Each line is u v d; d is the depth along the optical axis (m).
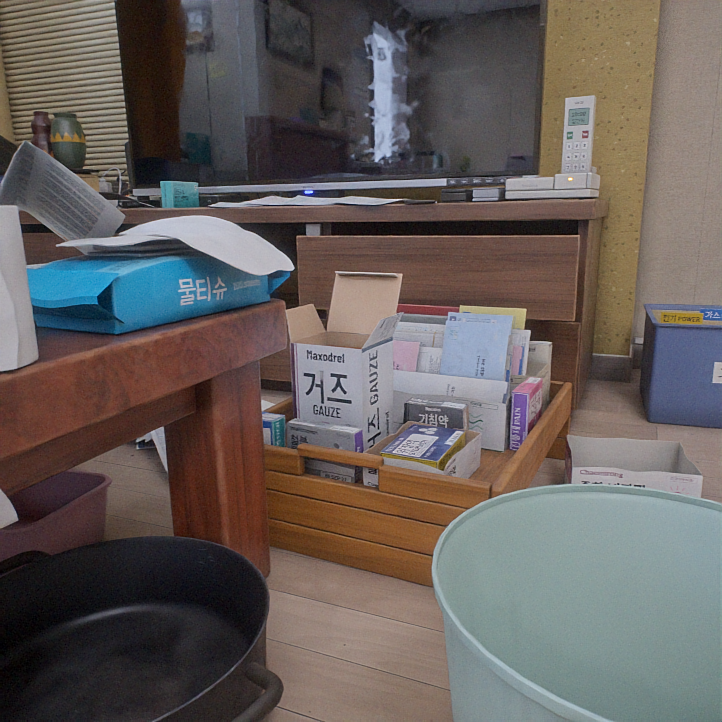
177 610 0.684
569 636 0.434
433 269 1.151
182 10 1.531
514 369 1.006
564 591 0.429
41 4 2.049
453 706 0.329
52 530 0.755
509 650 0.420
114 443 0.543
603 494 0.422
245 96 1.515
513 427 0.873
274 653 0.626
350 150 1.442
